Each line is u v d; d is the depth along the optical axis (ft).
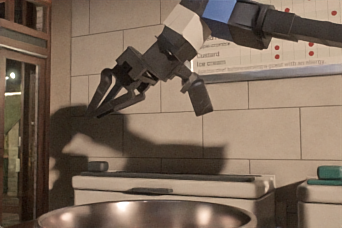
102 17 3.282
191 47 1.830
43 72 19.000
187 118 2.901
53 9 3.528
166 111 2.978
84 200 2.715
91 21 3.328
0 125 16.657
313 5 2.555
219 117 2.797
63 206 3.347
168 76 1.851
